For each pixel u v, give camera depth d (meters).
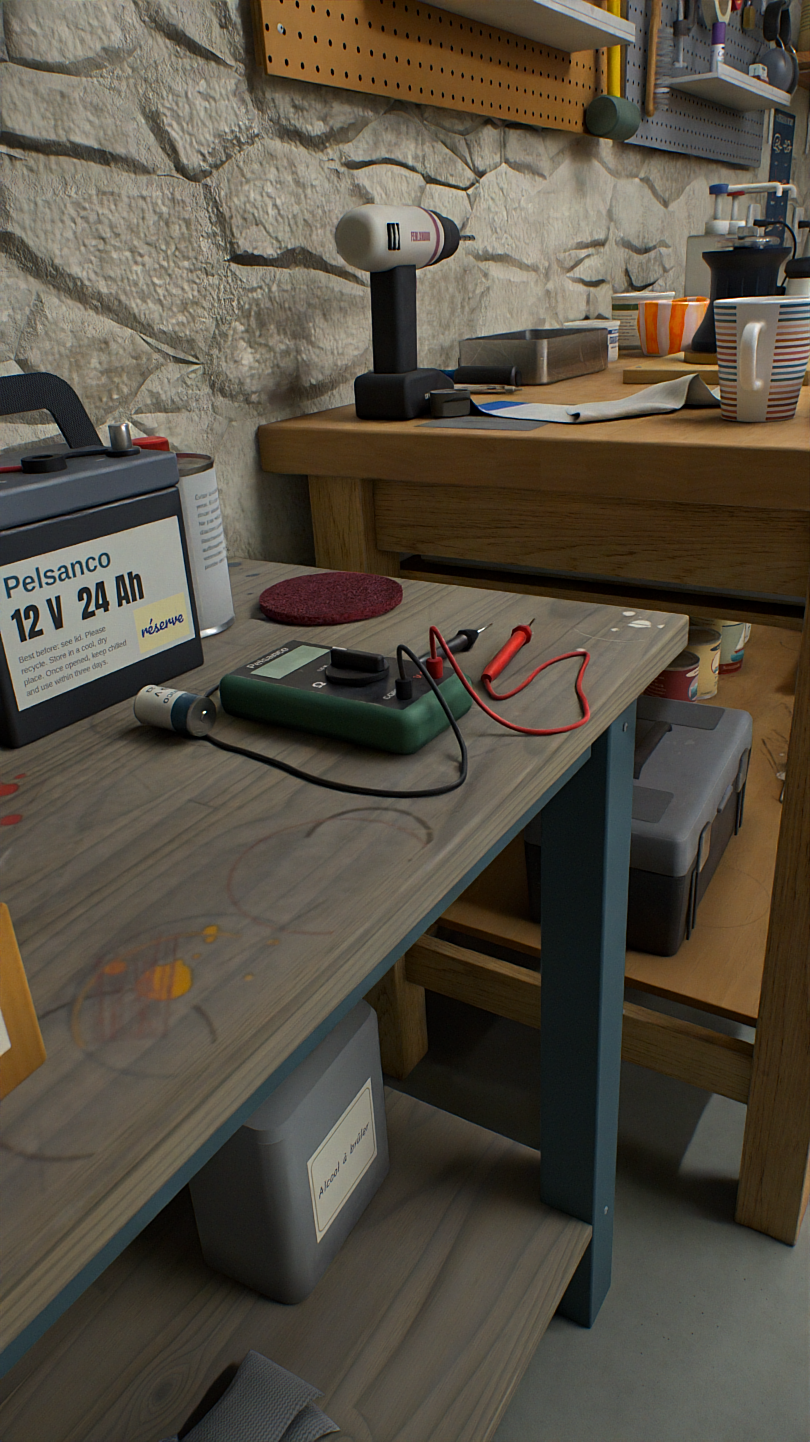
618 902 0.868
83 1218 0.316
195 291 0.951
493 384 1.193
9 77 0.754
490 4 1.160
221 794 0.557
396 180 1.192
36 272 0.803
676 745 1.367
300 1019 0.405
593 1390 1.003
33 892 0.476
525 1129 1.309
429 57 1.165
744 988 1.175
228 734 0.629
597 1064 0.908
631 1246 1.147
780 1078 1.057
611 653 0.724
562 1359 1.033
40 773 0.592
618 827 0.829
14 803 0.559
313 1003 0.412
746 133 2.232
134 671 0.687
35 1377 0.883
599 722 0.653
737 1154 1.256
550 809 0.827
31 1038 0.362
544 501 0.974
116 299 0.874
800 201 2.841
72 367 0.848
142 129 0.866
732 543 0.893
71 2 0.787
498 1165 1.066
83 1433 0.838
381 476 0.994
